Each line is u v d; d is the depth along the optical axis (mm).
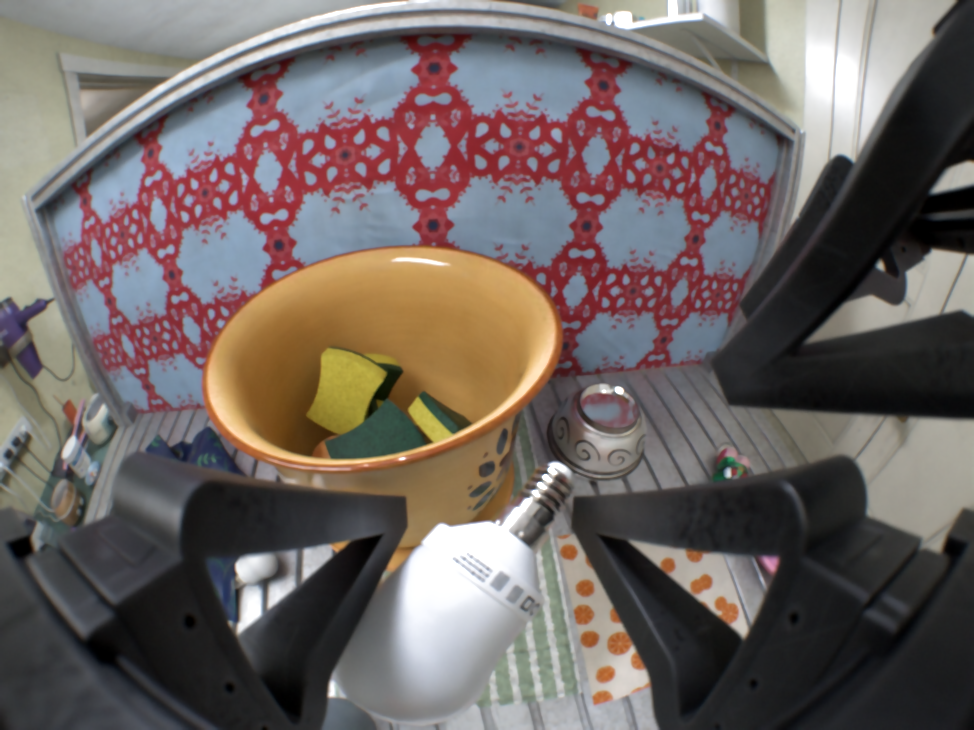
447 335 425
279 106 258
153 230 288
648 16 582
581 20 218
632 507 62
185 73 142
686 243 482
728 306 587
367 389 348
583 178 398
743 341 50
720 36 317
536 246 455
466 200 398
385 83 278
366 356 361
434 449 174
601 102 327
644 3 549
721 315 599
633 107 331
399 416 347
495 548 78
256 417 257
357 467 162
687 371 659
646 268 504
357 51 239
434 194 385
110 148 150
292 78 238
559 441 483
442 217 407
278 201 341
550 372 224
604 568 71
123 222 249
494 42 261
